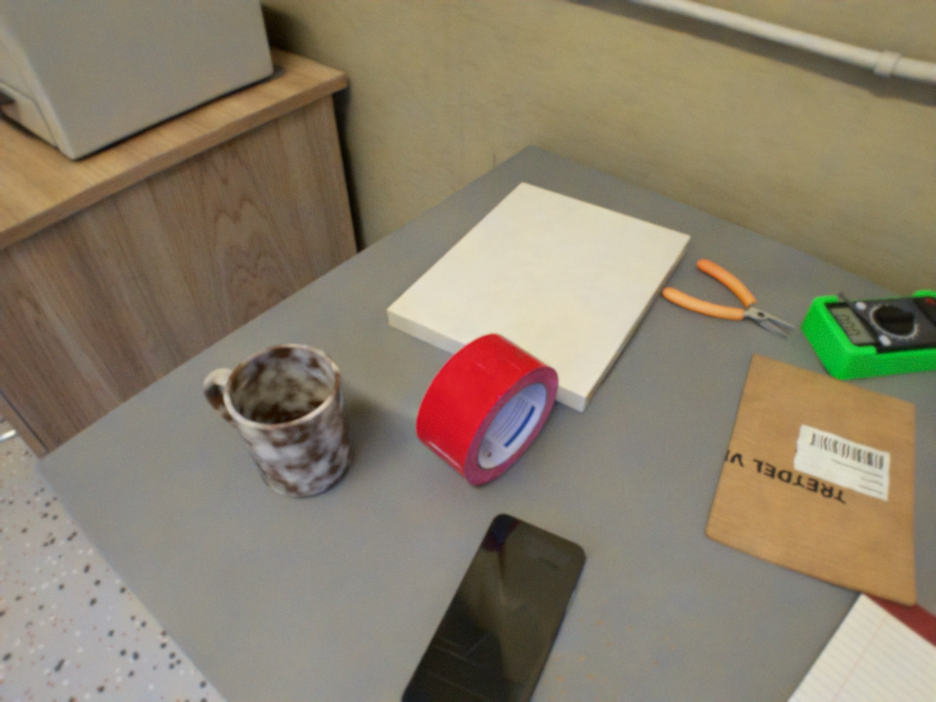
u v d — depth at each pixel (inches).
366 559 17.93
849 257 27.18
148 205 35.12
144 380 40.66
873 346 21.96
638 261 26.04
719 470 20.05
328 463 18.52
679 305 25.46
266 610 16.89
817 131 25.06
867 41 22.05
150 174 33.90
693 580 17.54
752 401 21.84
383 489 19.50
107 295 35.73
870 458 20.12
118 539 18.22
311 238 46.27
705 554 18.08
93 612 44.75
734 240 28.53
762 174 27.68
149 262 36.91
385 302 25.49
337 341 23.94
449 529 18.58
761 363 23.09
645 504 19.20
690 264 27.30
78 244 32.90
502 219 28.08
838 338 22.15
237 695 15.35
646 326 24.61
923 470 19.99
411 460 20.23
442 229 29.00
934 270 25.00
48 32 29.06
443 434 17.53
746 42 24.85
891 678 15.33
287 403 20.14
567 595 16.89
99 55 31.19
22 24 28.27
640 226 27.75
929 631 16.11
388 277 26.59
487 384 17.09
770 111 25.86
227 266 41.57
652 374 22.87
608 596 17.23
